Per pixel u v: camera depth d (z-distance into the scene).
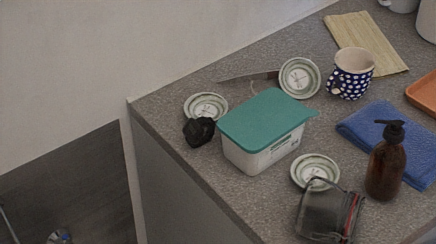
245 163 1.333
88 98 1.446
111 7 1.348
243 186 1.339
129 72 1.478
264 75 1.550
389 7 1.754
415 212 1.295
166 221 1.661
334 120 1.471
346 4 1.777
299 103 1.377
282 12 1.691
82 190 1.597
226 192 1.329
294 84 1.532
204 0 1.497
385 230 1.265
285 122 1.338
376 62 1.598
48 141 1.446
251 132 1.318
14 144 1.393
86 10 1.315
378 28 1.688
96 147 1.543
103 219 1.708
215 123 1.466
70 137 1.479
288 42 1.666
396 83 1.556
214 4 1.524
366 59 1.499
